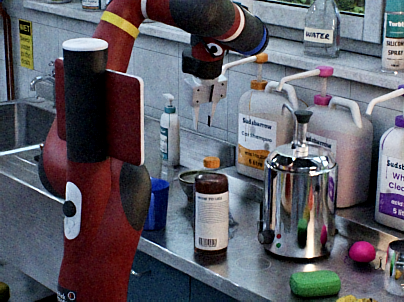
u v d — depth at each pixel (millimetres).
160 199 2382
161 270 2367
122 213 1737
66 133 1709
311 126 2451
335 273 2077
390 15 2412
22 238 2845
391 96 2208
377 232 2298
